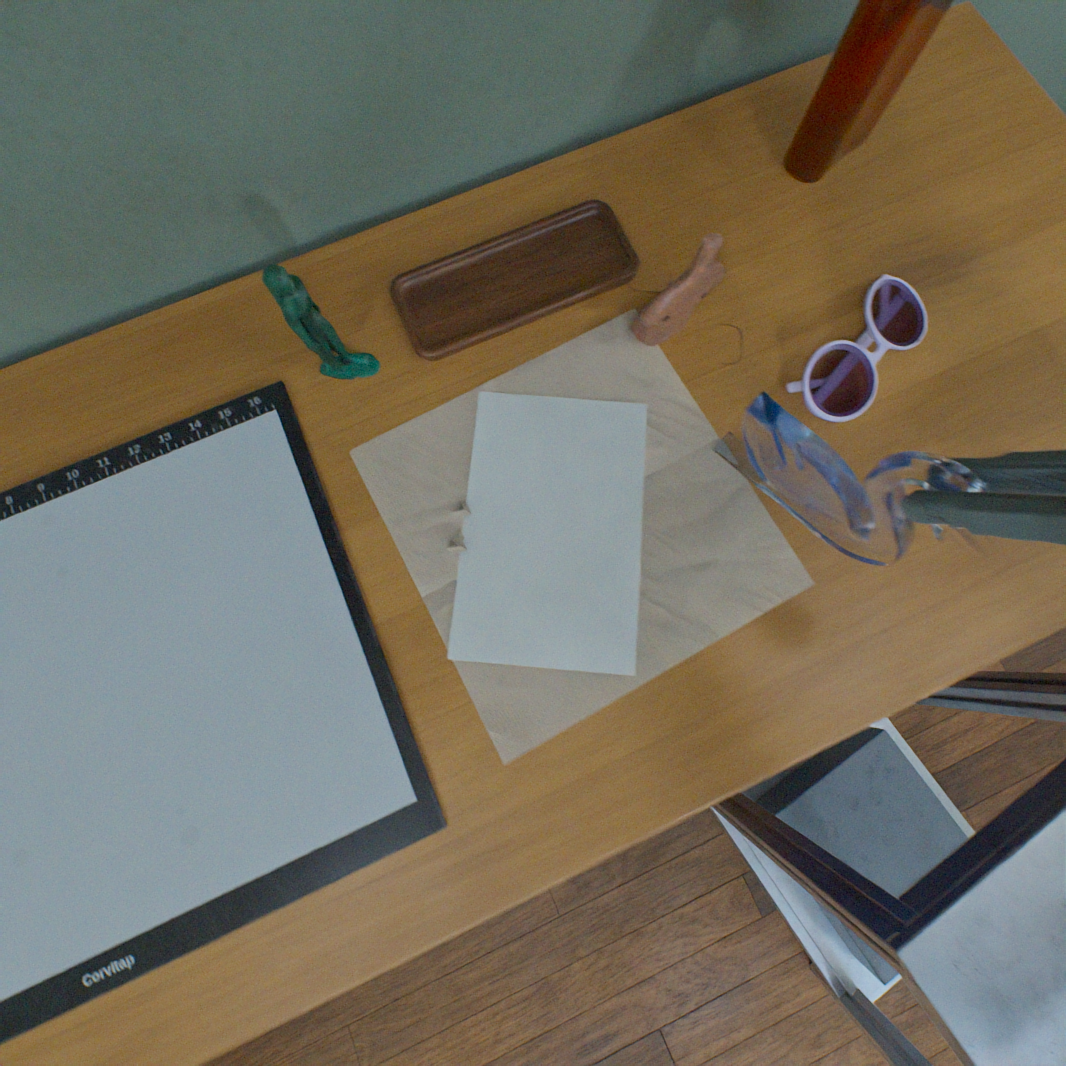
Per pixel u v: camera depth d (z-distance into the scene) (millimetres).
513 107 506
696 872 1202
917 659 434
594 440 477
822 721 424
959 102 559
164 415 488
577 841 407
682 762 419
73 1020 384
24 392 495
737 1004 1146
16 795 410
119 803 408
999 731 1263
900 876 974
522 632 440
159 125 402
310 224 527
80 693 427
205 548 452
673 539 457
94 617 440
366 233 530
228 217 487
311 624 437
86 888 396
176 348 503
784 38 564
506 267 513
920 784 1008
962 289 510
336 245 527
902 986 1150
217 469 468
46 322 504
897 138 549
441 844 407
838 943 1039
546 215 533
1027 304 505
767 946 1169
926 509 321
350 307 511
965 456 472
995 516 282
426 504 466
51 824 406
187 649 434
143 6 341
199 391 493
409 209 559
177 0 345
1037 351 494
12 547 454
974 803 1228
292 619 438
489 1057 1128
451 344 486
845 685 430
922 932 480
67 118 375
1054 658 1298
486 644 438
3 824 406
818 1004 1144
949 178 538
